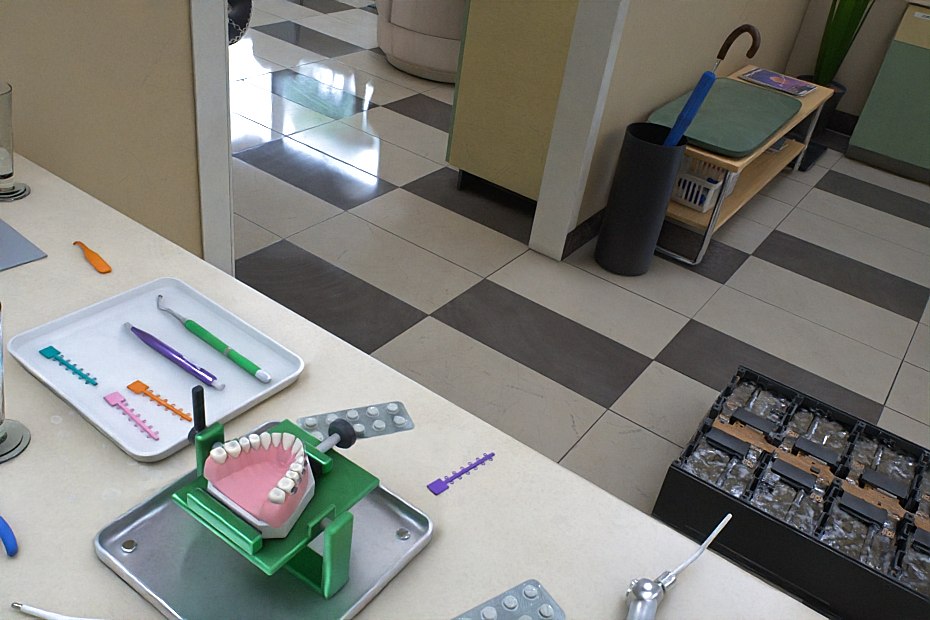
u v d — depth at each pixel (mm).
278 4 5017
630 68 2613
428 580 562
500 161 3000
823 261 3096
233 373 710
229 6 1772
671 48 2847
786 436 1966
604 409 2175
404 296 2496
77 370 681
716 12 3086
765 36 3827
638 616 540
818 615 583
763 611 579
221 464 517
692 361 2419
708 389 2314
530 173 2945
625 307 2621
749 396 2083
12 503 567
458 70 2950
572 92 2525
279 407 686
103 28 1060
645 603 549
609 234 2747
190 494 514
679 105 2966
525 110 2852
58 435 626
